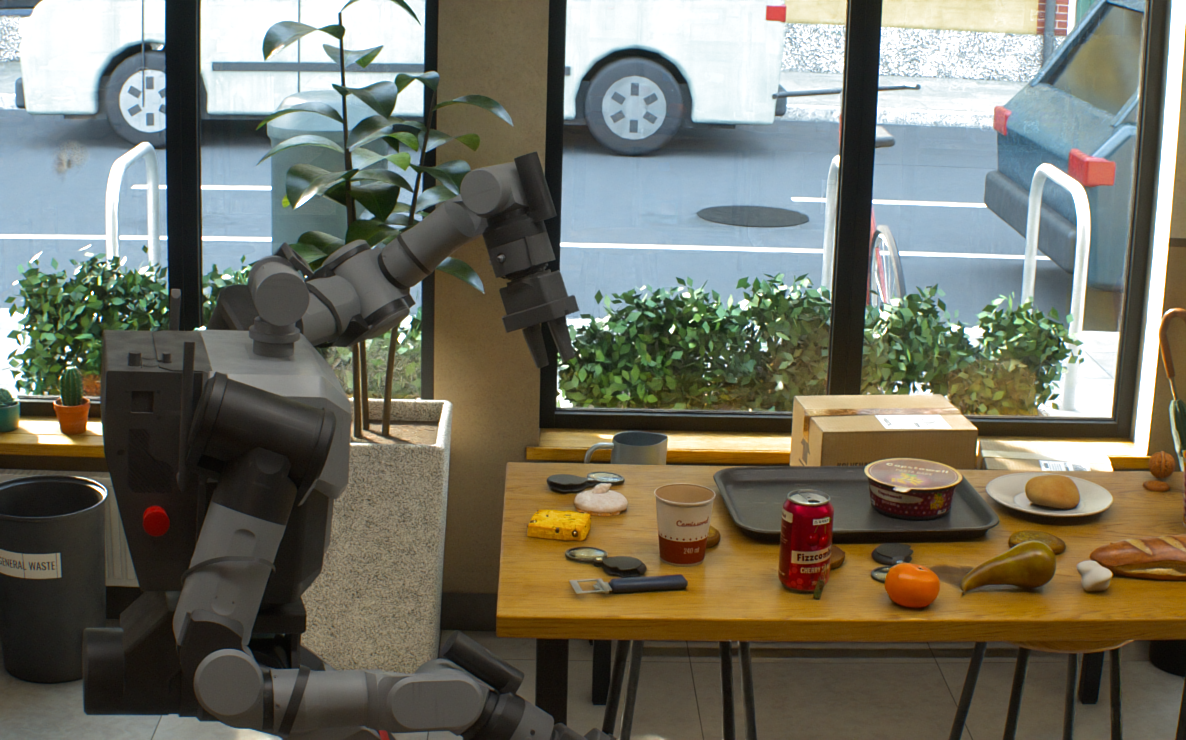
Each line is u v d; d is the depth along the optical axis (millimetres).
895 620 2300
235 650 2024
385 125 3945
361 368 4224
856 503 2707
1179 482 2842
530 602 2323
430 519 4043
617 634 2293
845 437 4095
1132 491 2796
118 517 4416
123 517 2193
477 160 4301
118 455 2173
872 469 2693
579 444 4504
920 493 2619
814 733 4092
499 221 2620
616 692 3119
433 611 4115
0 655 4313
